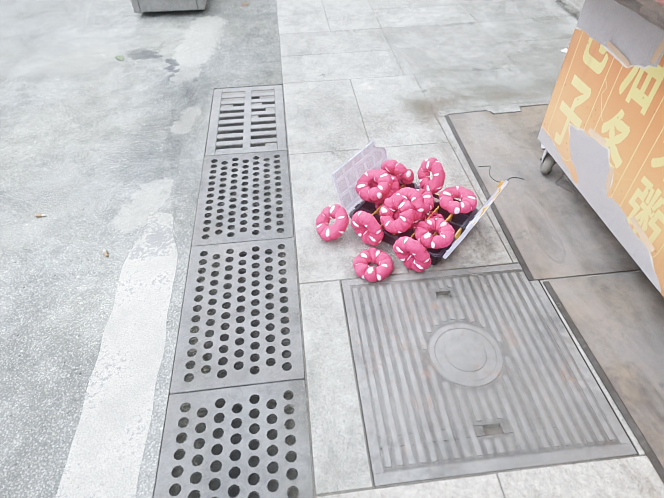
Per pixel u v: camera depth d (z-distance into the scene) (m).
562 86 1.375
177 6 2.695
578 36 1.283
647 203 1.086
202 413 1.049
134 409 1.028
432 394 1.047
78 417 1.018
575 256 1.333
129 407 1.031
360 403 1.050
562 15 2.668
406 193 1.341
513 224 1.432
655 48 1.026
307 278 1.292
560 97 1.390
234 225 1.451
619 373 1.072
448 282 1.276
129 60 2.314
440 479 0.919
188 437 0.983
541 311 1.203
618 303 1.213
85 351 1.135
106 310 1.222
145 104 2.000
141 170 1.661
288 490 0.934
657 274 1.076
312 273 1.305
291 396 1.075
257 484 0.916
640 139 1.090
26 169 1.671
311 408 1.024
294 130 1.842
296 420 1.006
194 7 2.708
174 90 2.089
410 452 0.955
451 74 2.171
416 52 2.350
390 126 1.854
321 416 1.011
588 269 1.298
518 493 0.900
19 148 1.767
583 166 1.309
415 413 1.017
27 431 0.998
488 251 1.358
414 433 0.983
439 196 1.428
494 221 1.449
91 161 1.703
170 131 1.845
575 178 1.350
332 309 1.215
